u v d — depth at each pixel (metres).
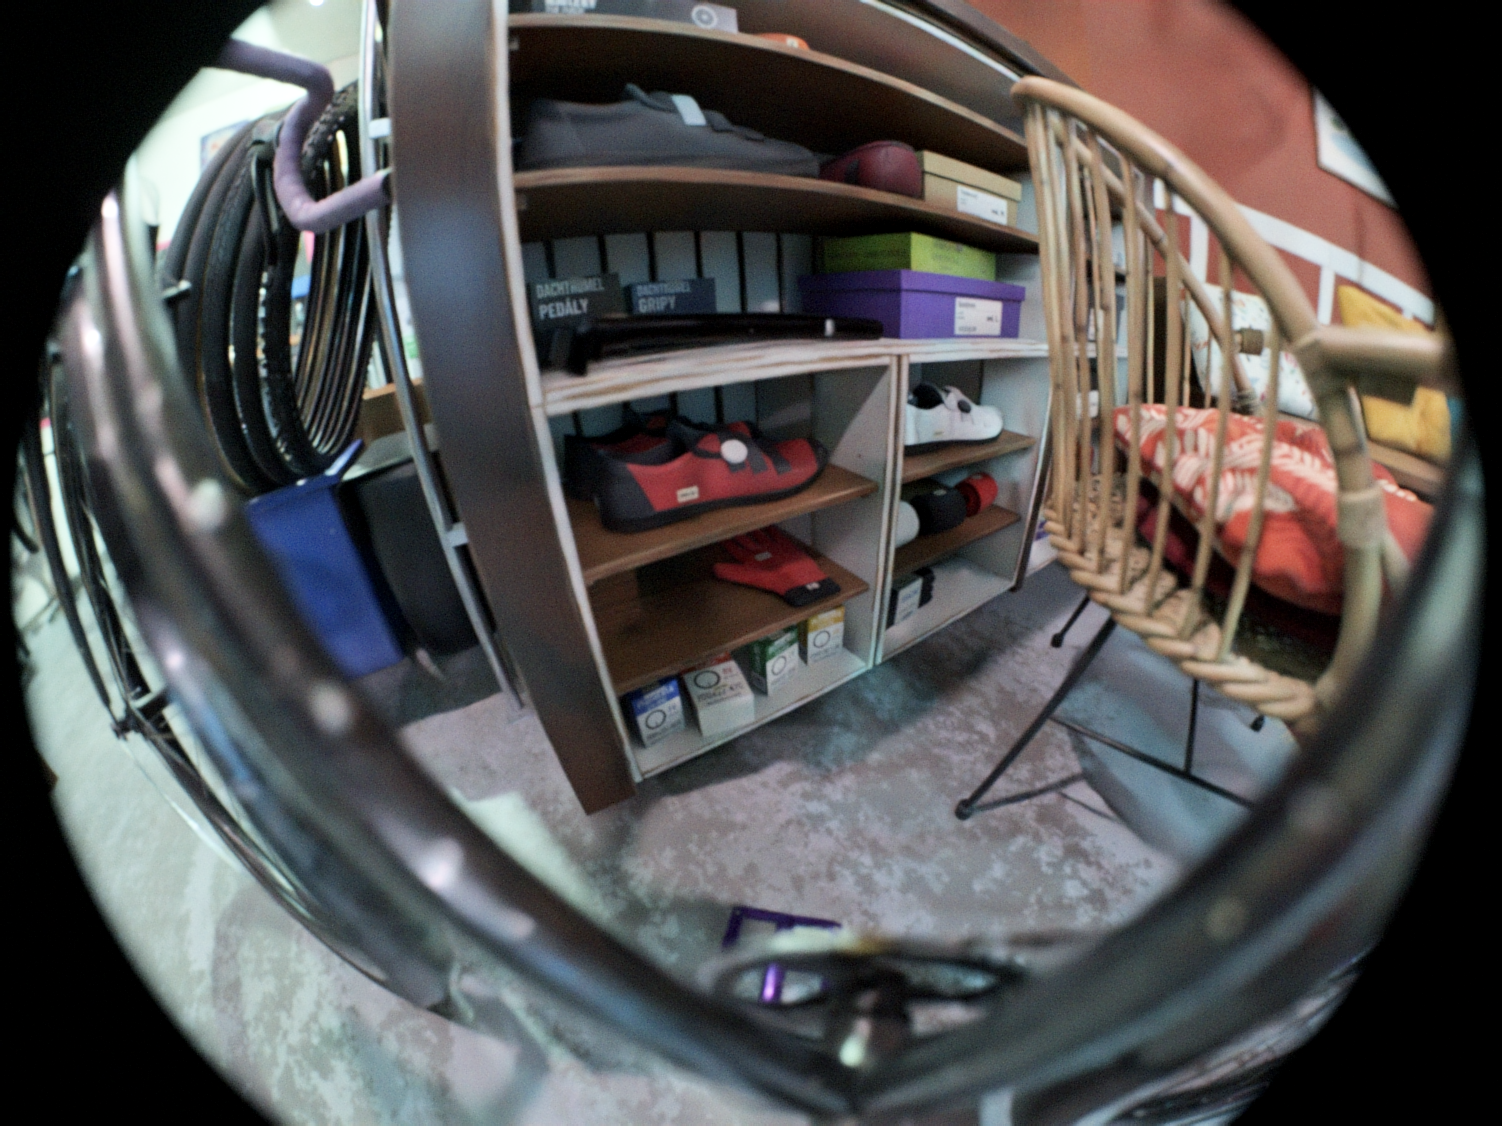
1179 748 0.532
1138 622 0.298
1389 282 0.614
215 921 0.304
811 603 0.630
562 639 0.434
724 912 0.441
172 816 0.412
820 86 0.378
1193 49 0.581
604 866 0.489
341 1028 0.261
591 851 0.506
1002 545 0.893
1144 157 0.179
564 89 0.331
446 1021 0.306
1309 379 0.142
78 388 0.069
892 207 0.449
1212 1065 0.178
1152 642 0.289
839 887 0.459
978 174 0.519
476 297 0.284
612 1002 0.098
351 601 0.708
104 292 0.057
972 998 0.150
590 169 0.292
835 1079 0.118
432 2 0.155
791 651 0.682
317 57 1.369
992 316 0.629
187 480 0.078
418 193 0.230
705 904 0.450
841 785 0.578
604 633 0.595
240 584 0.083
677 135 0.333
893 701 0.697
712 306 0.580
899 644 0.762
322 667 0.094
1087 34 0.705
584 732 0.492
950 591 0.882
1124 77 0.745
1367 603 0.139
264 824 0.117
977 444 0.707
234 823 0.365
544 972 0.094
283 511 0.581
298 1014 0.254
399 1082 0.232
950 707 0.675
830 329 0.491
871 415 0.562
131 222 0.063
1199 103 0.685
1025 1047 0.072
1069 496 0.387
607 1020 0.096
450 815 0.101
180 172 1.215
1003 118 0.551
